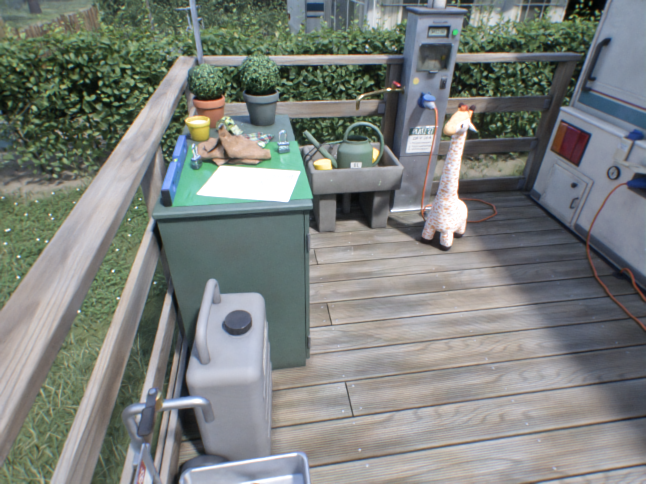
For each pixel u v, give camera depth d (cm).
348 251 225.9
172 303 135.8
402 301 193.2
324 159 225.5
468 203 274.5
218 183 127.8
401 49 421.8
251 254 126.5
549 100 256.2
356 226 247.6
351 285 202.1
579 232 241.5
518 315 187.0
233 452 118.2
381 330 177.6
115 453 179.5
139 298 102.5
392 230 244.7
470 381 156.7
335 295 195.8
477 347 170.9
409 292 198.6
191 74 158.2
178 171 129.6
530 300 195.7
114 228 80.2
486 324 181.9
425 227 228.0
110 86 375.6
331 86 385.9
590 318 186.5
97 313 245.3
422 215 244.8
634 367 164.1
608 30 221.7
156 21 1089.7
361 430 139.3
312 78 377.0
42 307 59.1
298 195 122.6
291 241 126.2
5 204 360.2
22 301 60.1
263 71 159.6
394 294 197.2
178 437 131.0
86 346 226.5
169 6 1075.8
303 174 134.8
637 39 205.7
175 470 124.7
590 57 234.1
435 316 185.4
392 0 462.0
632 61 209.1
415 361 164.1
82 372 213.2
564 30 414.4
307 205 118.6
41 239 313.2
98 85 372.3
